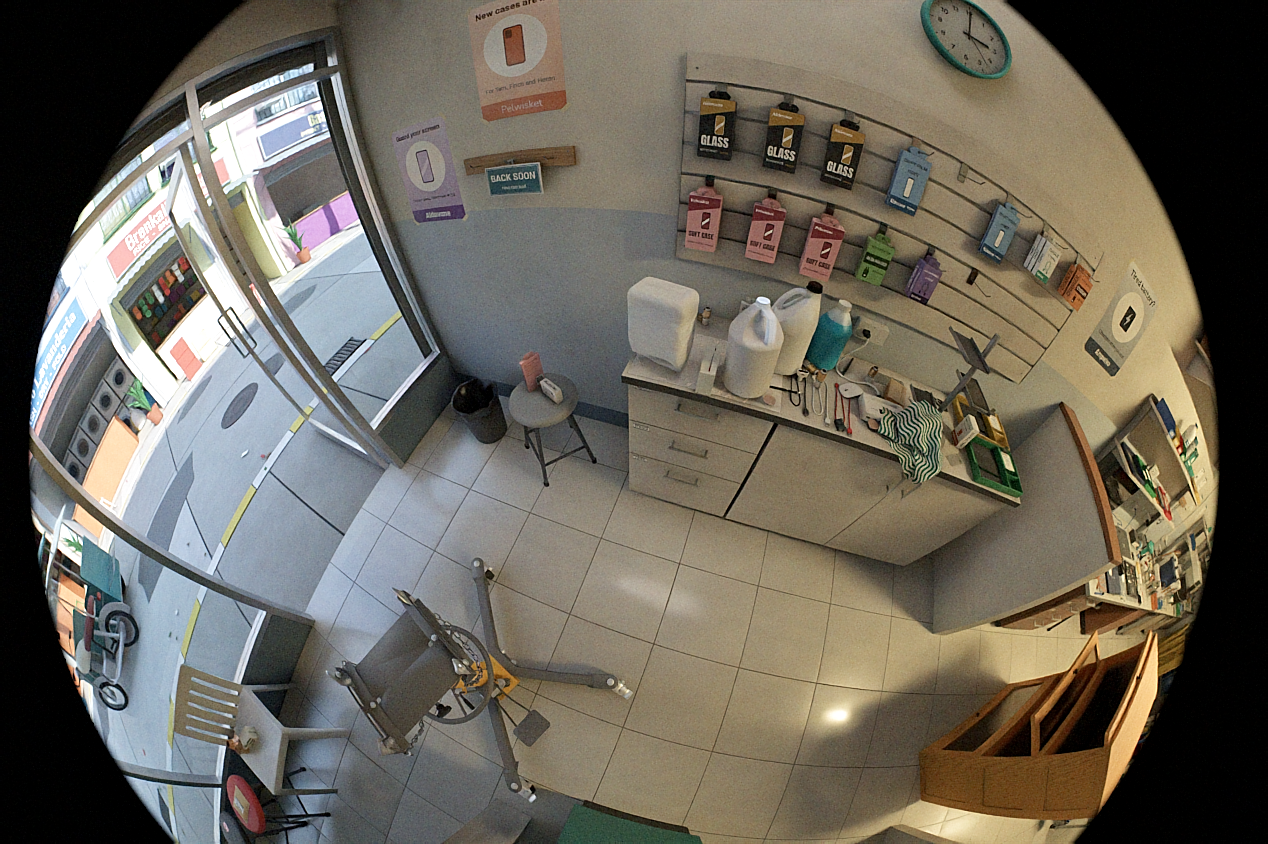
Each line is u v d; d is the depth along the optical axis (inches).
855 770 37.05
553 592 59.96
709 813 36.52
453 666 27.51
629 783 40.63
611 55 21.76
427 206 45.15
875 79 14.60
